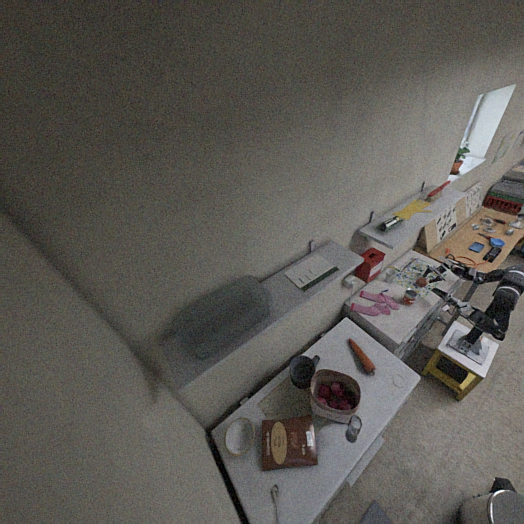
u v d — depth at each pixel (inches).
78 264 22.98
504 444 68.34
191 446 34.28
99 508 11.81
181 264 30.10
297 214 39.61
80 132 18.93
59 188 19.65
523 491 60.86
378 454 68.60
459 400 76.83
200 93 22.91
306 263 43.41
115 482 14.01
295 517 38.38
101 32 17.26
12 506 8.15
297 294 37.91
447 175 76.44
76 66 17.25
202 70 22.17
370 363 54.78
